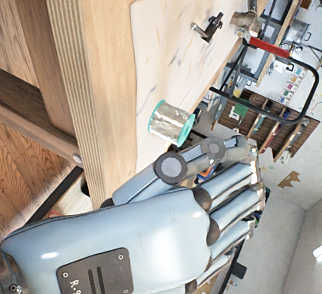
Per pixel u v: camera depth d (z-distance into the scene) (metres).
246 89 3.848
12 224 1.875
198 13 0.427
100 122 0.309
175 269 0.193
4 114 0.547
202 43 0.519
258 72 2.880
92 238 0.173
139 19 0.281
